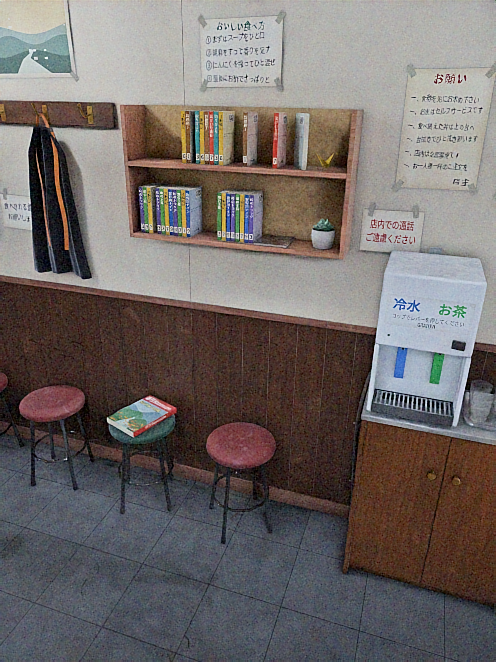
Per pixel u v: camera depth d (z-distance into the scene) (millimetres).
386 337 1686
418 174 1745
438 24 1571
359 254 1919
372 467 1884
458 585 1964
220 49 1793
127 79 1947
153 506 2464
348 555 2083
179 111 1922
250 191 1897
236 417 2396
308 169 1752
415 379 1816
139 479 2637
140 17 1845
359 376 2112
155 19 1831
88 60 1967
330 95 1743
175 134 1961
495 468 1729
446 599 2028
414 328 1644
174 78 1889
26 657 1790
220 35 1778
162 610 1963
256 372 2266
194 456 2574
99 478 2638
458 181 1714
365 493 1939
